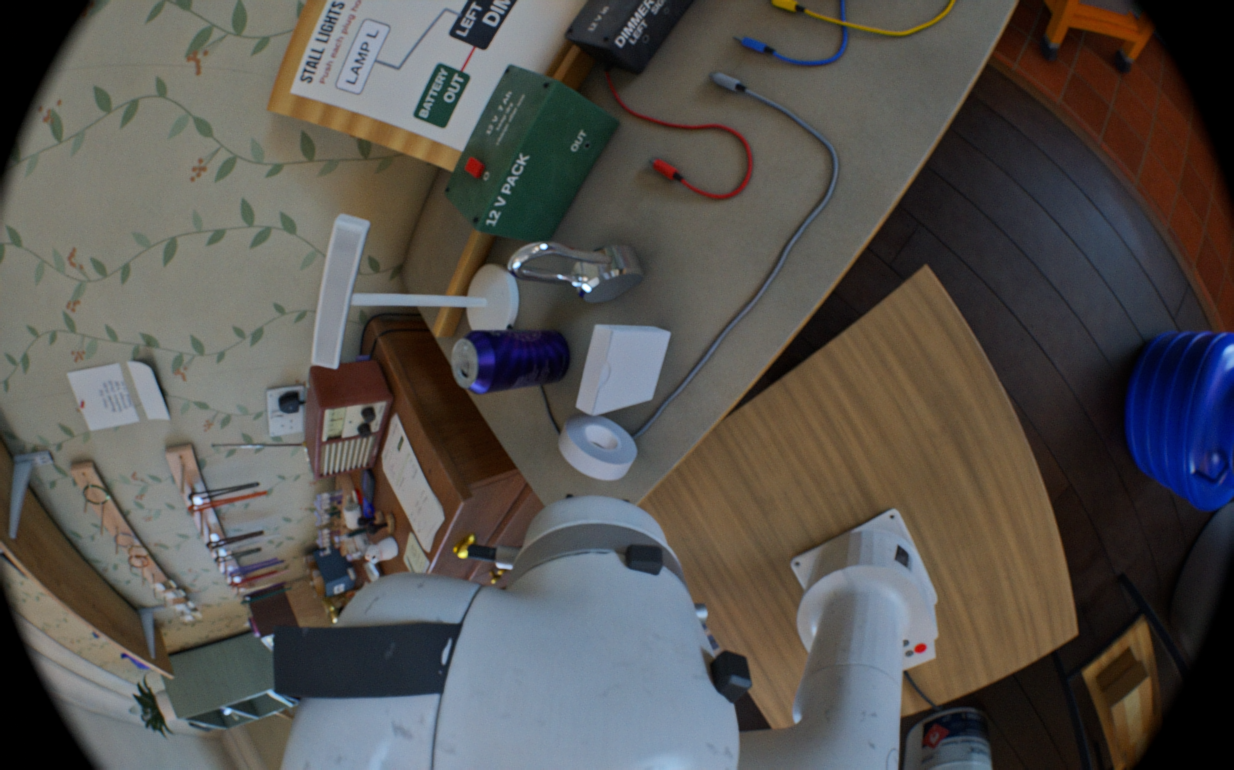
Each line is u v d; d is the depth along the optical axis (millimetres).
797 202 270
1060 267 503
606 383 294
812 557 353
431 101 361
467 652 72
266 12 197
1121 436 399
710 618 435
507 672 70
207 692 654
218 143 271
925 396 285
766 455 383
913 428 293
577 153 348
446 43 319
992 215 606
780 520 378
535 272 295
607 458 333
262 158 339
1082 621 411
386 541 710
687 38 296
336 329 333
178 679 580
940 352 273
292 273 498
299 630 59
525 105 292
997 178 574
